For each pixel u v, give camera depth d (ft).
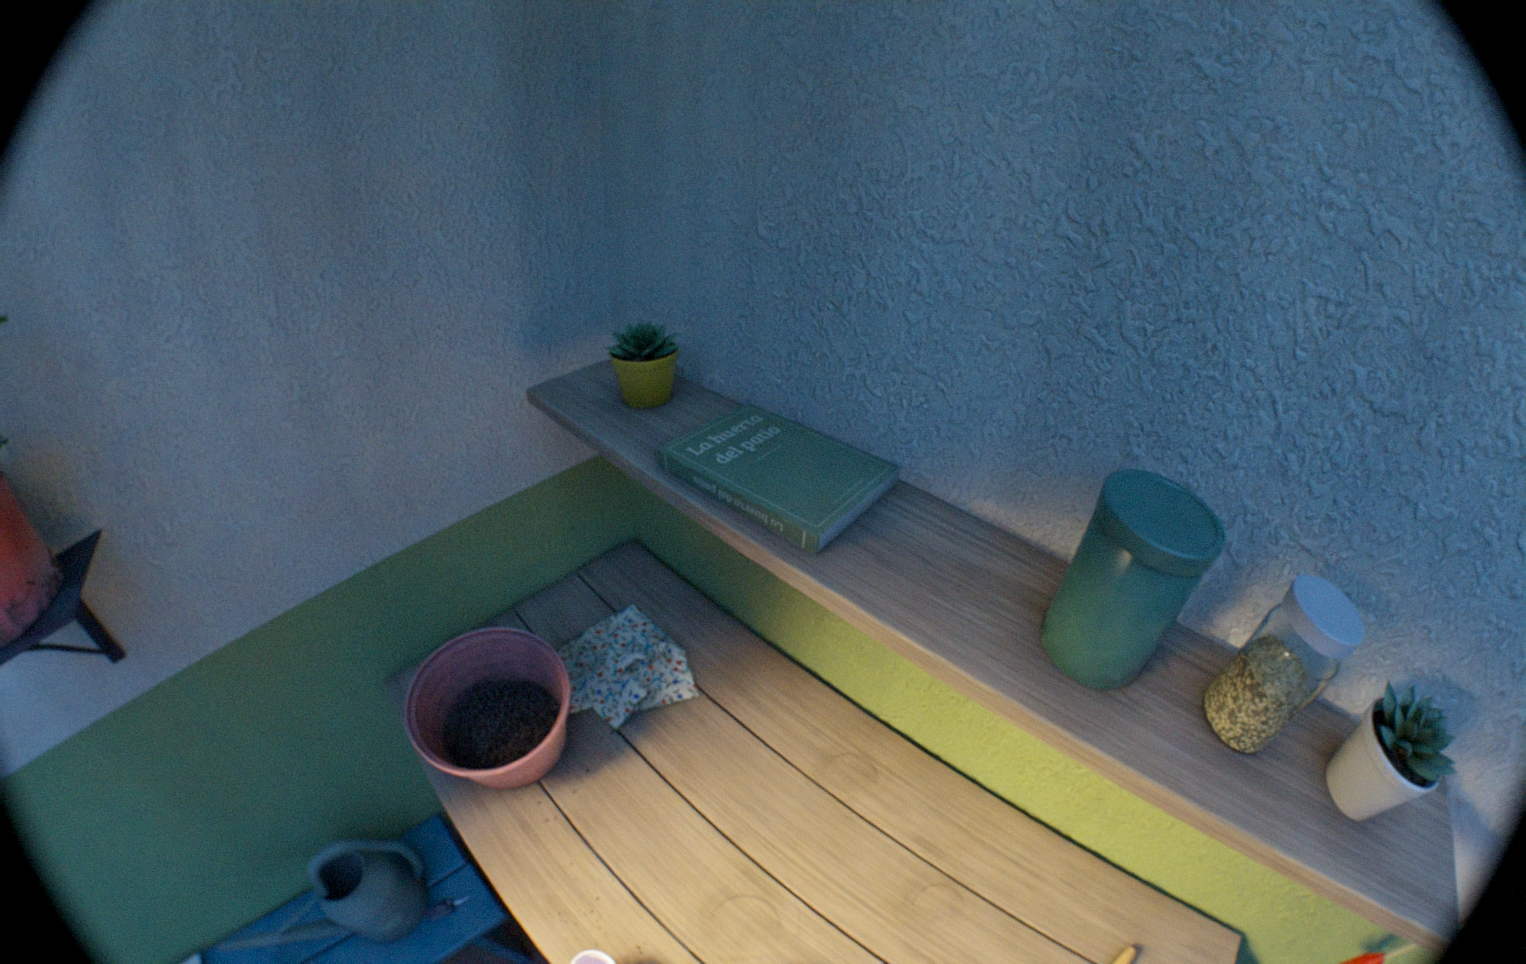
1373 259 0.599
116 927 1.005
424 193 1.680
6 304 0.561
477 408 2.291
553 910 1.553
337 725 2.184
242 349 1.366
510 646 2.300
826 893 1.695
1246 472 0.991
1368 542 0.776
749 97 1.536
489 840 1.750
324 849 1.801
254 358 1.417
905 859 1.803
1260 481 0.968
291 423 1.626
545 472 2.737
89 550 0.931
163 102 0.764
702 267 2.038
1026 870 1.702
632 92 1.869
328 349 1.648
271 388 1.512
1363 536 0.784
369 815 2.493
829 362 1.812
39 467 0.793
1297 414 0.851
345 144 1.350
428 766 1.978
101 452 1.000
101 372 0.933
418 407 2.060
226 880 1.675
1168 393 1.082
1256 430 0.941
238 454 1.478
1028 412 1.387
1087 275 1.118
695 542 2.934
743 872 1.767
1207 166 0.796
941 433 1.619
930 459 1.686
